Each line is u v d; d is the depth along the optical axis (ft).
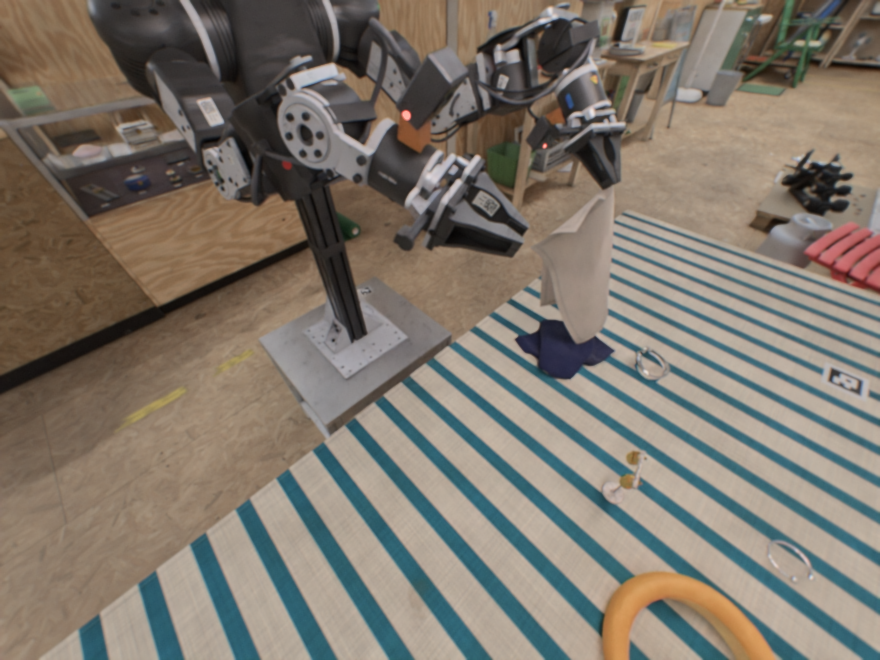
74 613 3.175
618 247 3.017
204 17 1.447
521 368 2.133
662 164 9.916
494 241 0.959
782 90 15.092
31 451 4.274
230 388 4.863
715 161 9.986
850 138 11.022
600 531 1.512
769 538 1.481
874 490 1.605
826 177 6.694
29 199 4.112
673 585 1.254
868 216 6.929
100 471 4.083
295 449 4.222
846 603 1.327
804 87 15.448
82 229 4.576
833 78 16.476
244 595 1.383
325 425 2.749
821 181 6.878
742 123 12.242
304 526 1.550
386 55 0.857
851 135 11.204
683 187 8.883
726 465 1.698
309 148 0.900
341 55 1.943
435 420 1.900
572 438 1.812
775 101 14.034
